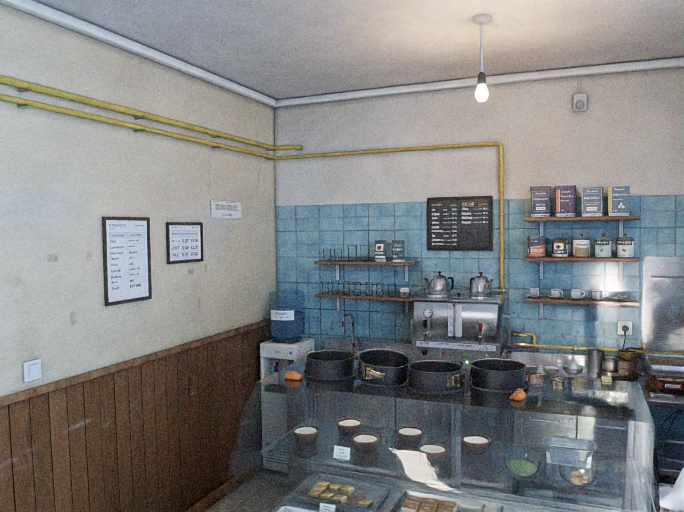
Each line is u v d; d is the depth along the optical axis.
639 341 3.437
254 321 4.131
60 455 2.551
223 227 3.762
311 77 3.685
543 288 3.650
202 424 3.553
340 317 4.229
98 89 2.754
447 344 3.500
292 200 4.346
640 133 3.386
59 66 2.536
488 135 3.747
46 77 2.473
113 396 2.859
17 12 2.328
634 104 3.391
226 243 3.795
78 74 2.638
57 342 2.543
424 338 3.463
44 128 2.469
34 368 2.409
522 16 2.631
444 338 3.508
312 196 4.278
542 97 3.601
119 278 2.891
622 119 3.422
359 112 4.099
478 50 3.146
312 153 4.262
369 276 4.123
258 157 4.168
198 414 3.516
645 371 3.223
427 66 3.458
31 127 2.407
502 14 2.607
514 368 2.007
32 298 2.421
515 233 3.706
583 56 3.249
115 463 2.867
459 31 2.838
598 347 3.533
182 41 2.934
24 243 2.383
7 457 2.301
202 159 3.543
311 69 3.500
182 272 3.371
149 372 3.107
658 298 3.382
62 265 2.568
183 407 3.380
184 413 3.388
